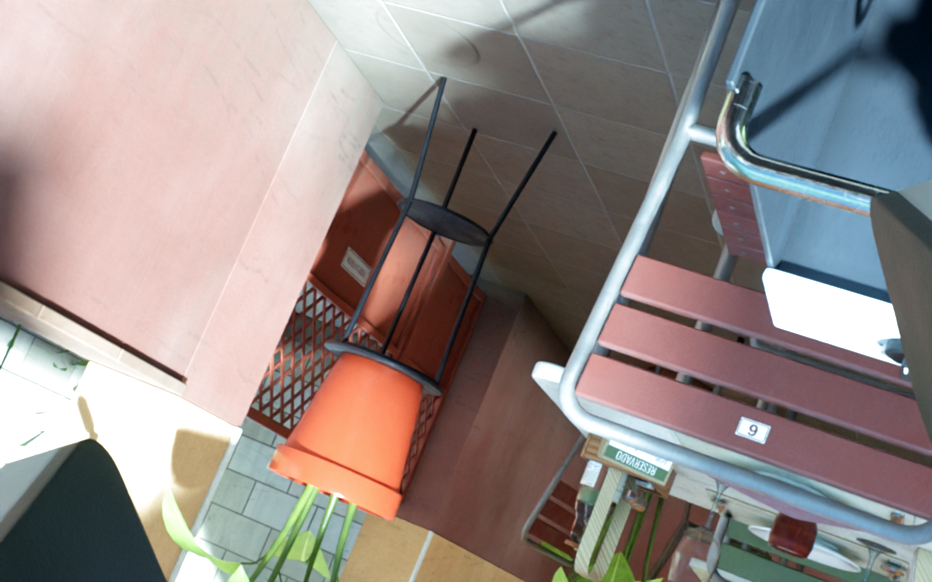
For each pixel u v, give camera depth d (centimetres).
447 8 288.6
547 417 578.5
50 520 9.8
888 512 193.5
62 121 253.2
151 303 295.5
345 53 338.8
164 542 329.2
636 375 164.5
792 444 156.5
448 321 489.2
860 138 111.3
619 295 212.6
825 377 159.7
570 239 417.2
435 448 500.5
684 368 163.7
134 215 281.1
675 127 218.6
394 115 371.8
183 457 325.7
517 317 508.4
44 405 689.8
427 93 344.2
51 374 687.6
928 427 10.6
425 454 500.8
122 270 282.9
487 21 286.6
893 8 114.1
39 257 258.5
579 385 165.3
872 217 10.2
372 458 308.2
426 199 440.7
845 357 160.4
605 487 231.7
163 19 271.0
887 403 156.7
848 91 112.8
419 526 493.1
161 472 318.9
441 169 402.1
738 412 159.6
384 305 437.3
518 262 470.2
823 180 76.4
